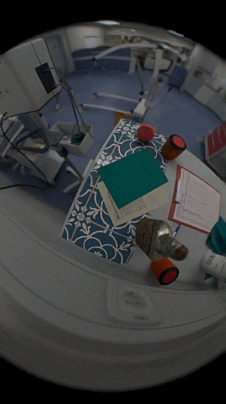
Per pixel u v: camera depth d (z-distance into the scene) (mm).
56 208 814
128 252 300
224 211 309
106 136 1288
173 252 114
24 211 387
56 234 369
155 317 68
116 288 118
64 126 533
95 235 304
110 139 328
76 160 1261
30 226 301
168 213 310
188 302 109
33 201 655
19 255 96
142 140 299
